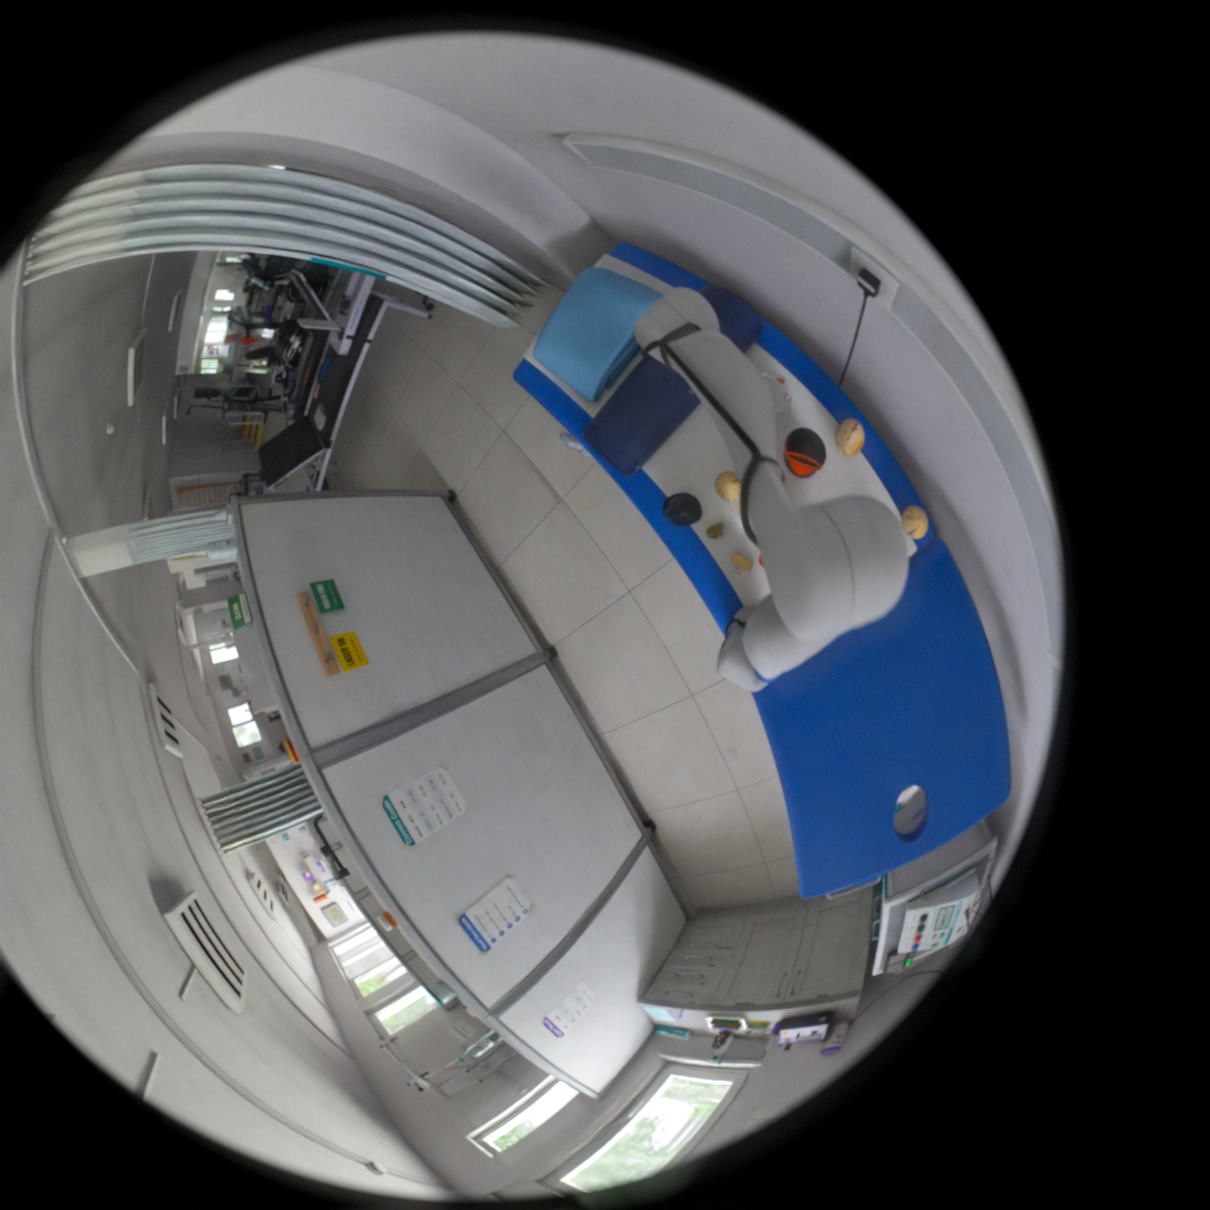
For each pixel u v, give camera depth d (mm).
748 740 1196
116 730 1185
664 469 755
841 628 136
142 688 1933
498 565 2136
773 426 174
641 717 1617
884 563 101
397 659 1393
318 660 1205
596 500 1567
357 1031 1377
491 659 1661
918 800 387
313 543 1459
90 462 1073
